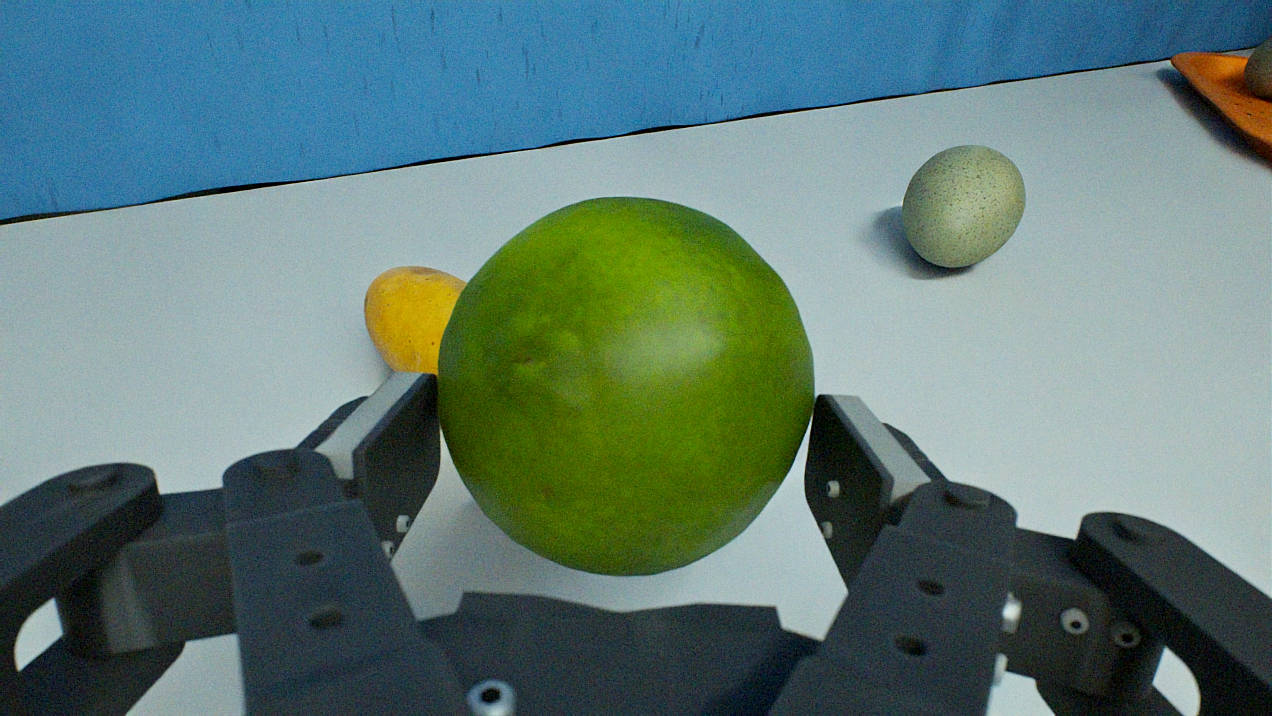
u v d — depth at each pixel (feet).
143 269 1.091
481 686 0.177
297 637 0.170
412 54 1.340
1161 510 0.828
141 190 1.243
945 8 1.907
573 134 1.606
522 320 0.353
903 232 1.348
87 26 1.084
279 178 1.351
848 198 1.453
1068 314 1.154
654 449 0.335
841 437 0.377
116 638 0.266
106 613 0.262
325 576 0.193
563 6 1.426
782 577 0.723
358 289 1.084
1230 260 1.342
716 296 0.352
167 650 0.282
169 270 1.093
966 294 1.183
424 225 1.254
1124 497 0.840
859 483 0.345
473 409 0.366
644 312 0.338
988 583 0.208
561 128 1.580
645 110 1.662
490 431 0.359
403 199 1.327
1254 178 1.686
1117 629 0.262
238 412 0.860
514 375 0.344
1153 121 1.982
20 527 0.235
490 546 0.731
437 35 1.343
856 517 0.347
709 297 0.350
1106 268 1.286
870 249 1.286
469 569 0.707
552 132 1.569
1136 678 0.270
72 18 1.068
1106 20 2.290
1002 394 0.980
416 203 1.318
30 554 0.222
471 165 1.466
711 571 0.723
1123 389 1.005
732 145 1.643
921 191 1.174
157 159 1.237
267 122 1.285
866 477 0.336
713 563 0.731
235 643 0.632
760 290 0.375
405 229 1.239
